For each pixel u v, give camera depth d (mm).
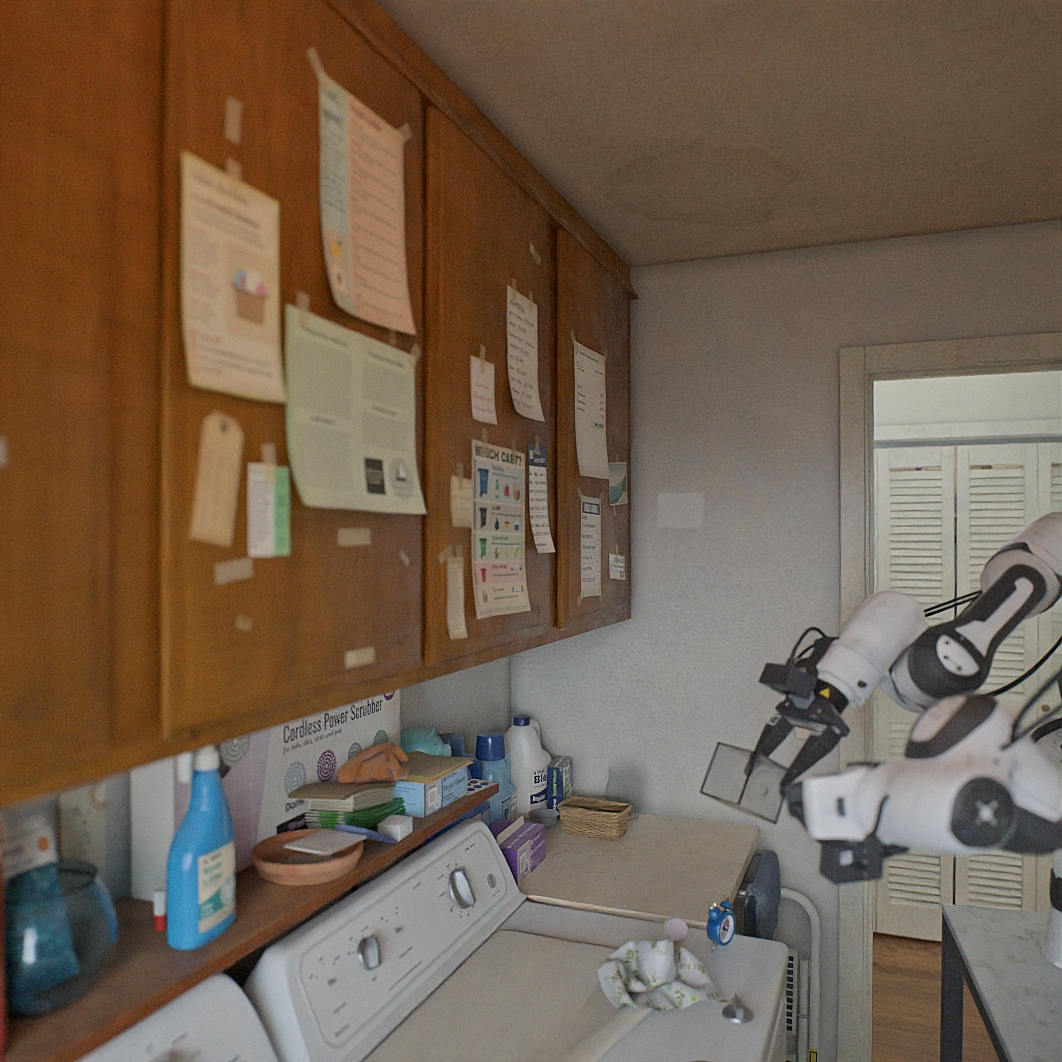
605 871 1887
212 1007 1051
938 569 3519
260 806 1326
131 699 778
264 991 1159
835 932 2112
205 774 1074
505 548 1491
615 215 1931
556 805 2241
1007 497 3429
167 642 802
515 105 1438
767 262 2175
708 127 1514
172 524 806
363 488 1076
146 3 790
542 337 1658
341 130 1043
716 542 2222
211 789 1076
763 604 2178
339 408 1039
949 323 2022
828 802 947
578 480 1851
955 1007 1630
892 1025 2919
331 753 1501
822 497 2127
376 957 1280
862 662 1253
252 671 898
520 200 1559
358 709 1580
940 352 2016
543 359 1663
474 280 1385
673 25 1210
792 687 1220
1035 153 1603
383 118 1132
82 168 705
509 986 1366
